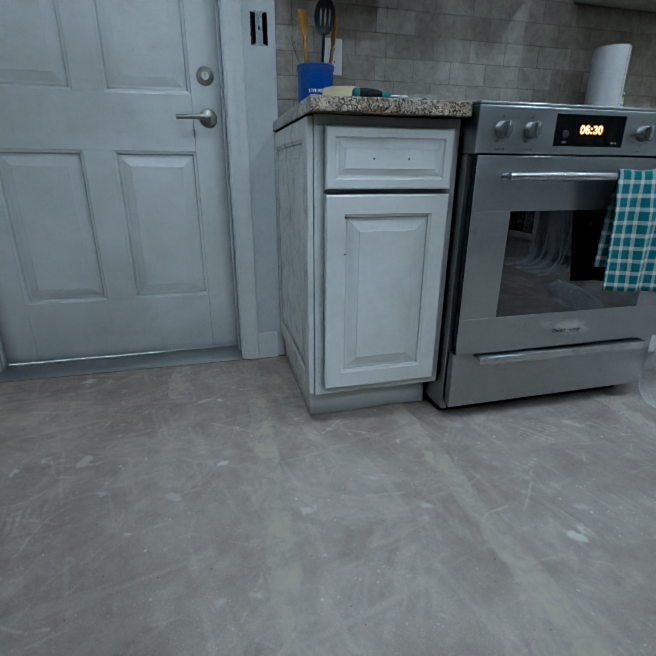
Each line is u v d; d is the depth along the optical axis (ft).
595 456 4.037
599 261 4.211
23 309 5.576
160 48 5.042
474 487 3.633
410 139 3.694
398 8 5.122
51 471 3.790
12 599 2.663
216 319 6.242
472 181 3.843
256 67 4.981
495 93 5.736
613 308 4.575
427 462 3.940
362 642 2.434
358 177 3.692
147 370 5.702
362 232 3.847
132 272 5.763
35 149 5.058
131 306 5.894
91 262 5.612
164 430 4.394
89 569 2.866
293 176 4.218
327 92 3.673
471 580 2.807
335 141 3.540
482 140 3.665
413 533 3.168
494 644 2.428
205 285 6.058
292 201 4.376
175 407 4.821
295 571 2.858
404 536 3.141
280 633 2.477
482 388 4.540
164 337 6.143
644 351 4.950
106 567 2.881
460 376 4.418
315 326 4.102
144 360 5.970
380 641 2.440
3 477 3.713
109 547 3.033
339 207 3.722
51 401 4.929
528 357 4.413
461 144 3.876
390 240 3.936
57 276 5.555
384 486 3.637
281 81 5.068
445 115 3.591
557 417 4.675
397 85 5.399
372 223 3.861
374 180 3.720
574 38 5.757
